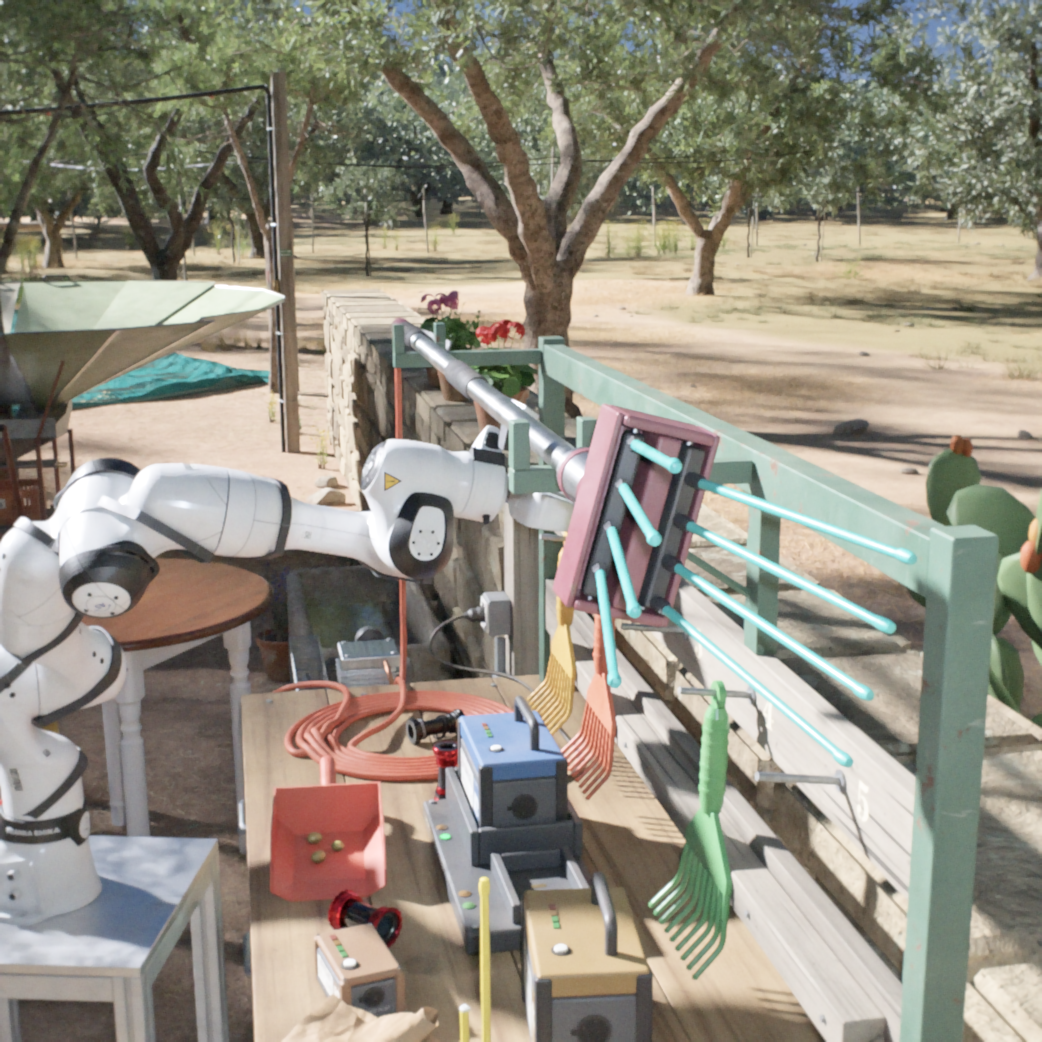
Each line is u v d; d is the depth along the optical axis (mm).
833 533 1021
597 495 1196
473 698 2610
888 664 2236
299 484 8804
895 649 2324
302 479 8950
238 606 3617
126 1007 1951
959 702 1161
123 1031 1956
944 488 4437
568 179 11117
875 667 2221
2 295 8330
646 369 13874
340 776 2300
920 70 20767
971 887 1202
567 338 10886
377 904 1893
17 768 2029
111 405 11963
